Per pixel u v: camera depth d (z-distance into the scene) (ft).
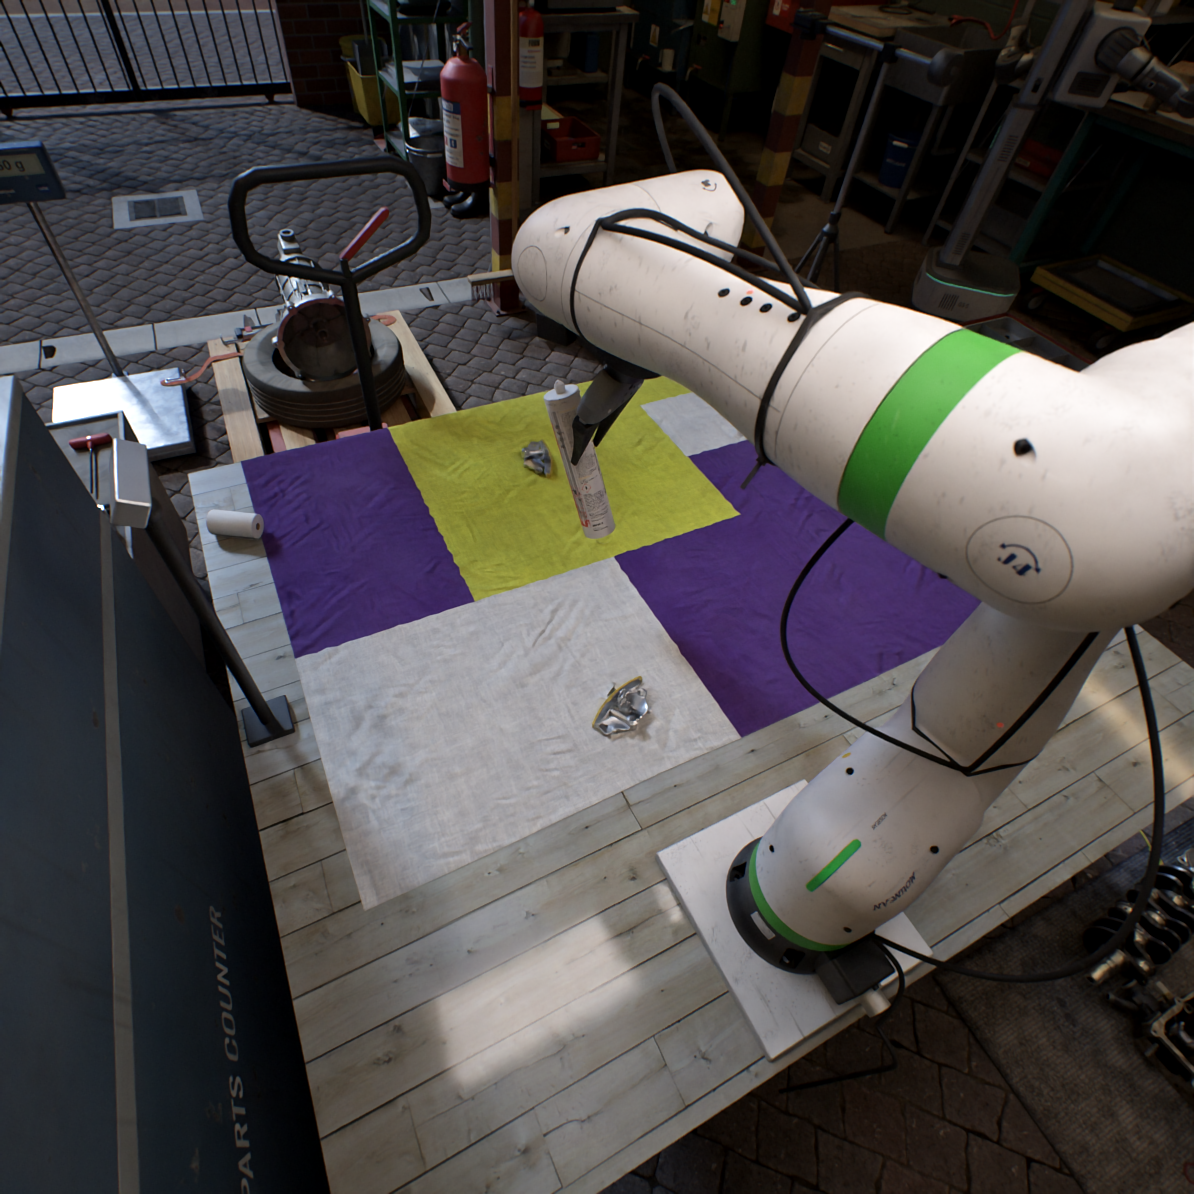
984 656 1.940
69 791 1.859
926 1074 4.484
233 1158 2.166
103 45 19.397
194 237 11.876
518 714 3.119
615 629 3.470
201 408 8.733
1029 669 1.853
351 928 2.500
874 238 13.463
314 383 7.465
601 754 3.010
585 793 2.888
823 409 1.275
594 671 3.296
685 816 2.849
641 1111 2.194
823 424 1.281
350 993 2.365
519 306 10.851
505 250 10.054
